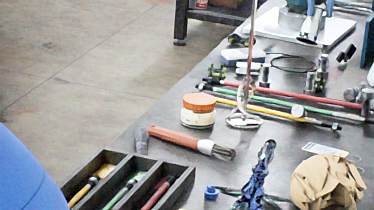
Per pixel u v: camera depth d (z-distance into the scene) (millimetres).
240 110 2637
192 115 2626
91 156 2366
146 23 6403
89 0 6765
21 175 1046
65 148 4685
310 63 3139
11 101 5144
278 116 2734
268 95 2880
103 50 5907
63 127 4895
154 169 2325
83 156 4621
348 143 2614
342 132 2675
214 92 2875
